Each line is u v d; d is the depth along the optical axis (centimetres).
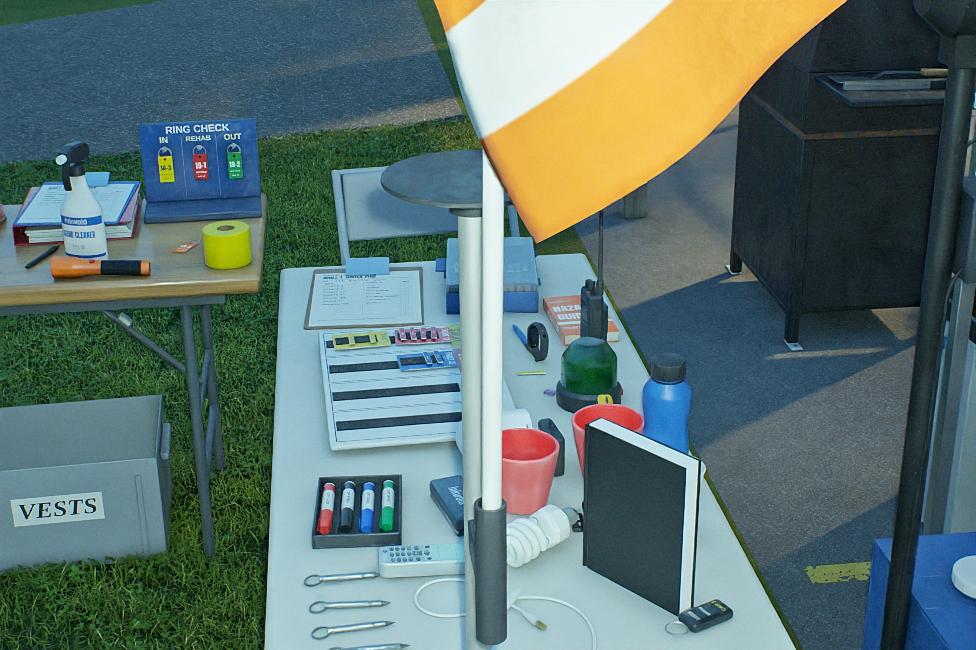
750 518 346.6
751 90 465.0
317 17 951.3
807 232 429.2
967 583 256.9
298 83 775.2
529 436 209.7
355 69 805.4
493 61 94.3
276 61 827.0
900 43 409.2
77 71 808.3
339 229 345.4
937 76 407.6
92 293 294.3
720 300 477.7
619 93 90.2
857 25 405.6
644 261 513.2
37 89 768.7
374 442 222.3
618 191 93.5
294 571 192.3
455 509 201.2
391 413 231.6
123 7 993.4
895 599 257.9
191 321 307.1
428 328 262.8
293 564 193.9
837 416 397.0
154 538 329.6
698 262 511.6
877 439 384.0
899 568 255.2
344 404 234.9
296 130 684.6
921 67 412.8
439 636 178.2
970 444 320.6
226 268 299.9
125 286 294.6
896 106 385.0
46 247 314.1
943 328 233.0
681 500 175.2
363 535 196.9
